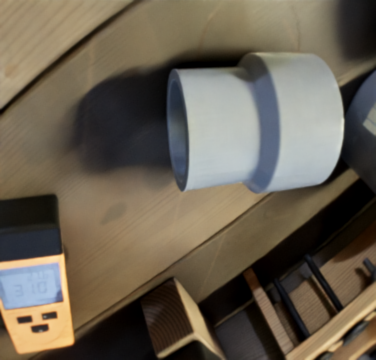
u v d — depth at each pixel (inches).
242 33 7.45
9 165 6.97
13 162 6.97
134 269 11.03
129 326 13.21
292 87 5.93
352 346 14.10
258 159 6.32
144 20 6.39
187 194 9.92
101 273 10.48
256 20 7.37
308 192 12.75
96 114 7.21
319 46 8.58
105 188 8.54
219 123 5.86
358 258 14.43
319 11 7.86
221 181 6.61
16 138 6.69
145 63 6.98
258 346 15.22
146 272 11.40
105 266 10.35
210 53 7.46
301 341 13.61
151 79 7.27
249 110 5.98
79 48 6.25
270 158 6.16
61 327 9.54
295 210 13.11
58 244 7.51
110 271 10.59
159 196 9.50
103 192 8.59
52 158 7.37
